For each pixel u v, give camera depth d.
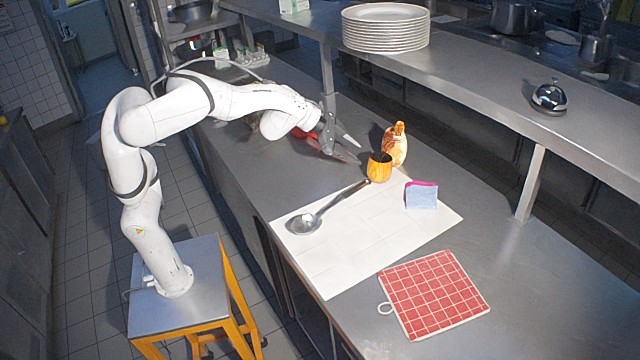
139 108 0.639
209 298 0.981
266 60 2.195
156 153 3.218
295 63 4.697
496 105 0.717
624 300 0.681
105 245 2.302
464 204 1.027
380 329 0.748
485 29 2.313
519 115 0.673
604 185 1.694
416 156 1.240
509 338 0.680
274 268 1.367
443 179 1.127
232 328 0.972
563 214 2.082
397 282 0.829
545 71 0.846
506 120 0.708
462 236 0.931
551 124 0.635
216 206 2.534
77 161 3.299
